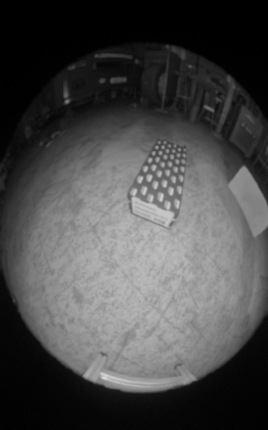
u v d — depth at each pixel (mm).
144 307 327
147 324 296
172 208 361
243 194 535
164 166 457
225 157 891
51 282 312
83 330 249
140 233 455
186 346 236
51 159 712
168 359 208
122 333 271
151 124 1013
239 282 348
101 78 783
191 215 508
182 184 415
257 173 1036
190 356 201
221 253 425
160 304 334
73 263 372
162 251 426
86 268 372
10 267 221
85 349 199
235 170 805
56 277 329
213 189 609
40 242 383
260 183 884
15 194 520
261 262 375
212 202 558
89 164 640
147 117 1153
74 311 281
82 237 427
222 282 361
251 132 628
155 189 392
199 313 308
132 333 275
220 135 1346
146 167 444
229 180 692
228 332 222
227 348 154
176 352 225
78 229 441
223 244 446
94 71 621
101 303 319
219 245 443
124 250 419
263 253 404
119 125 970
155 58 1579
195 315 305
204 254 424
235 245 443
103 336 254
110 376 87
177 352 225
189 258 416
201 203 546
